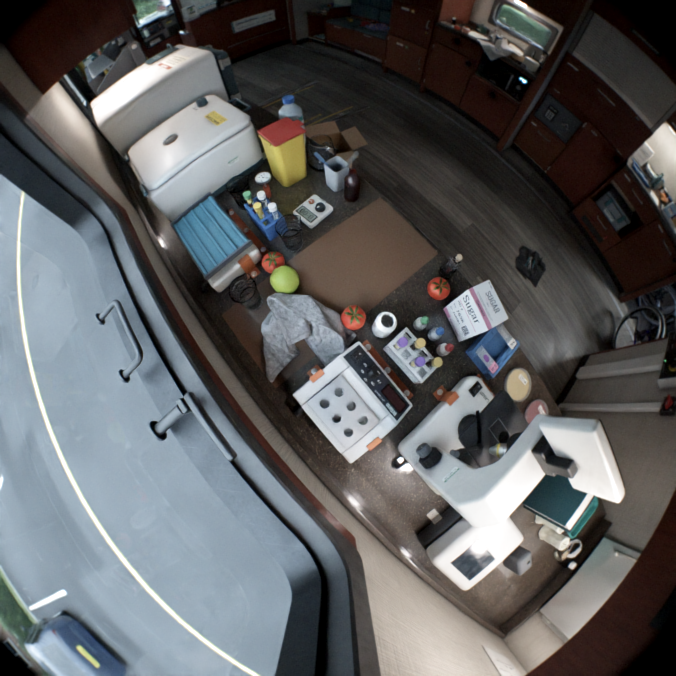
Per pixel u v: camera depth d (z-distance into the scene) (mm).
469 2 862
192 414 367
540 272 1629
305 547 328
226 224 616
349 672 112
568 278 1625
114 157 754
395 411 557
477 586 525
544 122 1330
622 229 1341
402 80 2049
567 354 1525
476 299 518
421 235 707
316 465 558
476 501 301
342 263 694
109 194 492
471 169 1794
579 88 785
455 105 1887
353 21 1759
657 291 1311
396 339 597
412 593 378
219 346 605
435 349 653
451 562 425
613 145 896
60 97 331
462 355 649
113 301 357
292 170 681
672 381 534
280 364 641
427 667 159
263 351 659
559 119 1182
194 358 413
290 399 640
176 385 374
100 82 561
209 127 561
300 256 699
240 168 695
